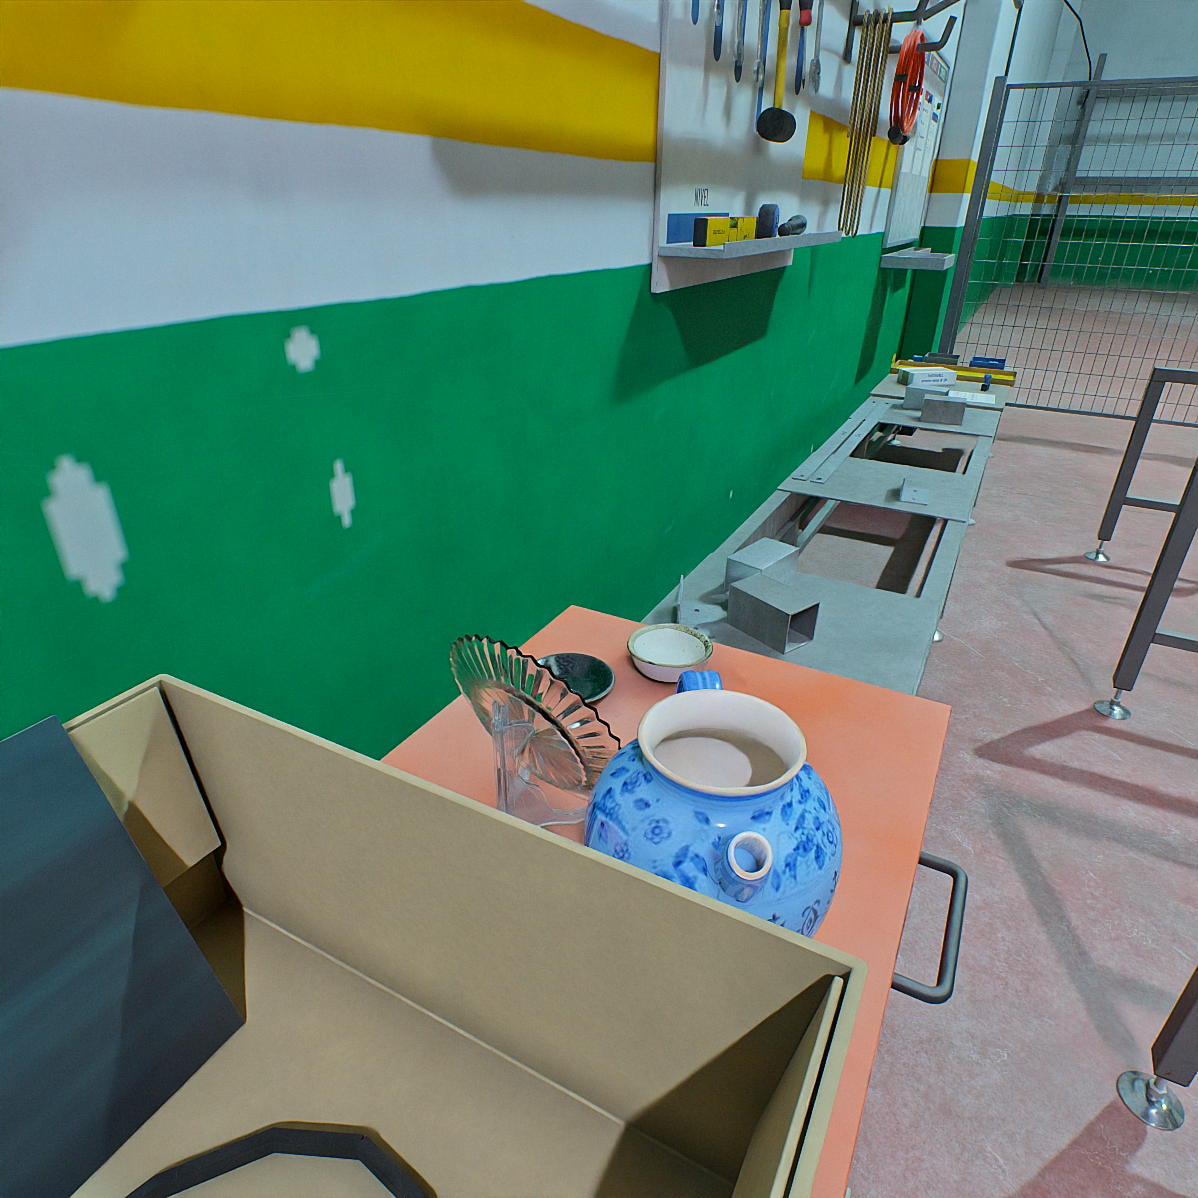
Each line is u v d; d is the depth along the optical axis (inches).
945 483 84.82
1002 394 123.62
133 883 18.38
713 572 63.54
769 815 17.27
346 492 32.76
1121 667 71.94
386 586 36.41
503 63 35.24
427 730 31.72
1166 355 256.54
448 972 19.09
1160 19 420.68
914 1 104.07
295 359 28.90
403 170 31.44
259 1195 16.63
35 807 17.03
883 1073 43.11
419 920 18.72
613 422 53.46
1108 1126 40.81
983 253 311.53
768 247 57.88
